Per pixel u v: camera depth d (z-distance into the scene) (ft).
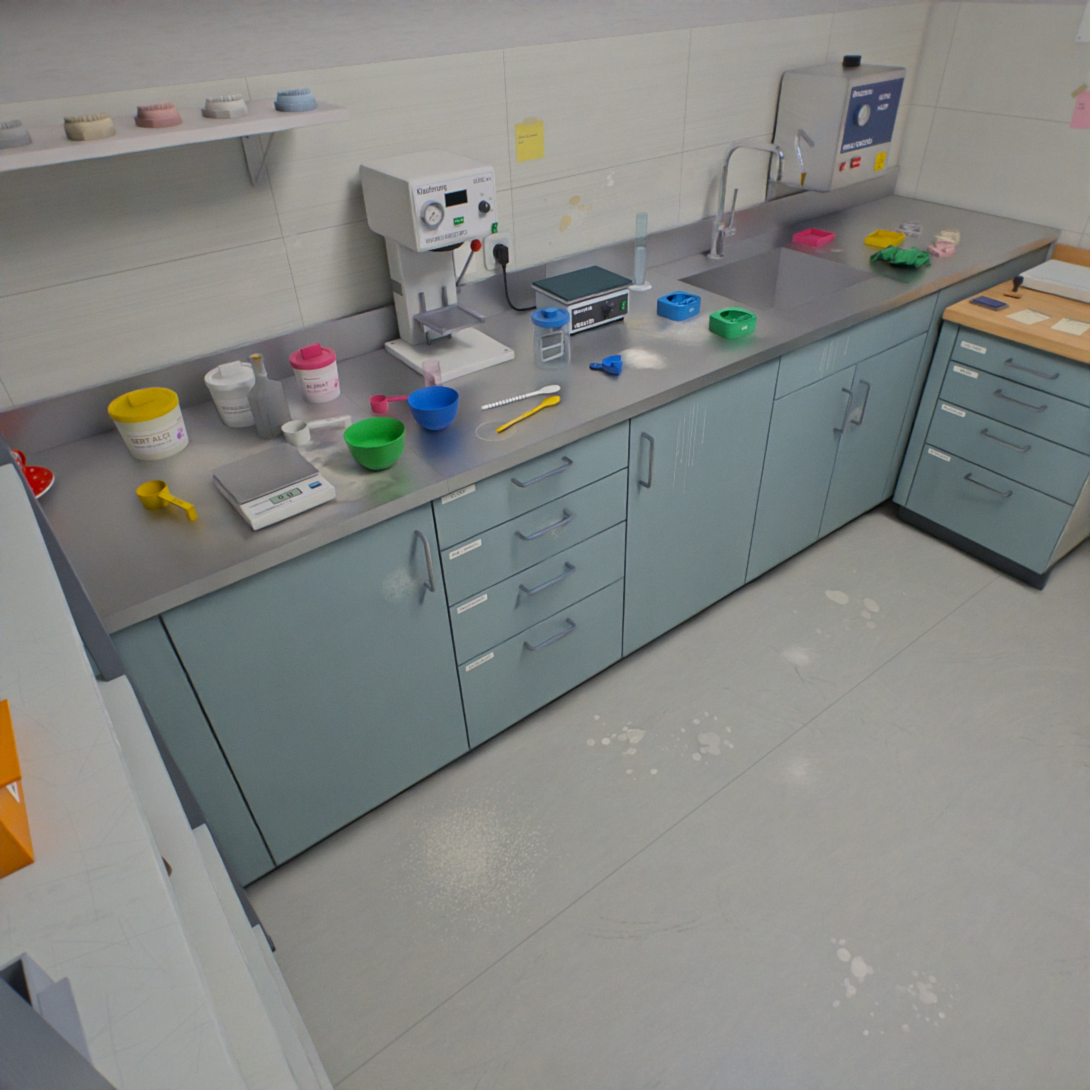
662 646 7.621
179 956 1.472
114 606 3.871
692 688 7.181
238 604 4.300
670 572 6.860
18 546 2.531
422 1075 4.772
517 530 5.393
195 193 5.013
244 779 4.950
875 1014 4.964
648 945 5.350
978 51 8.229
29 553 2.499
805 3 7.337
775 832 5.997
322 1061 4.849
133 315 5.132
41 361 4.938
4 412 4.896
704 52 6.902
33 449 5.097
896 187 9.494
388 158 5.444
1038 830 5.943
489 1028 4.968
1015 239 8.030
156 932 1.510
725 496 6.814
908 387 7.939
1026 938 5.310
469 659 5.746
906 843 5.891
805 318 6.532
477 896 5.664
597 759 6.586
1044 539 7.623
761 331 6.344
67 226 4.685
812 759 6.520
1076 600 7.962
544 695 6.575
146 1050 1.346
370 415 5.394
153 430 4.880
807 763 6.490
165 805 3.100
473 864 5.862
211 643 4.315
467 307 6.005
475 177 5.188
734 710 6.960
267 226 5.375
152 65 4.564
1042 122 8.014
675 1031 4.922
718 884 5.680
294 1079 2.341
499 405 5.454
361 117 5.409
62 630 2.205
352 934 5.472
